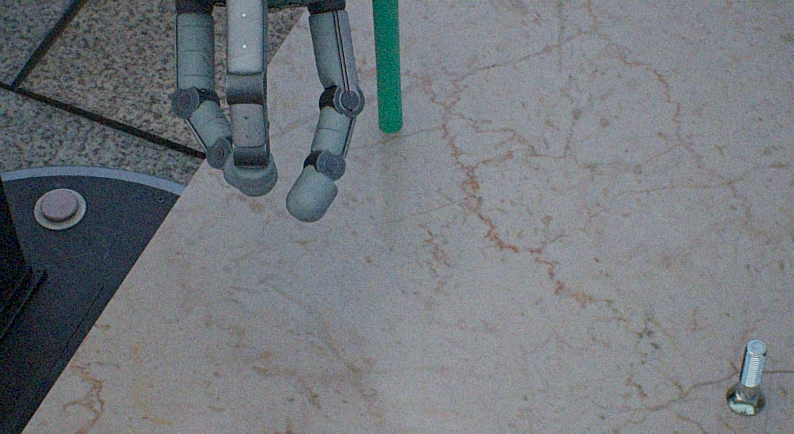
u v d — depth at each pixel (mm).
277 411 1124
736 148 1228
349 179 1222
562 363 1138
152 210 1897
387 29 1169
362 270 1181
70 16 2397
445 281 1174
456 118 1248
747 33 1284
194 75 1057
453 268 1180
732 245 1185
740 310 1157
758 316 1154
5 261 1792
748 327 1150
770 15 1293
